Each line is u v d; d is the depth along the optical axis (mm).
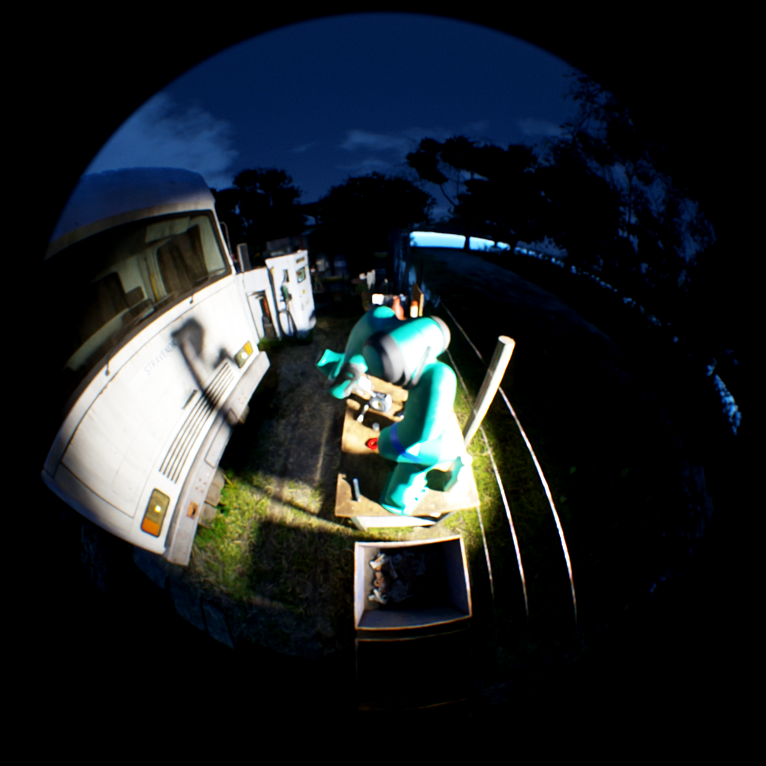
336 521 1293
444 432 578
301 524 1242
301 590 804
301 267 2890
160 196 427
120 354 436
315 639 477
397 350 373
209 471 1041
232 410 1443
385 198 4385
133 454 456
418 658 326
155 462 610
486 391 993
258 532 1114
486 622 543
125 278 882
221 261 1339
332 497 1457
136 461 464
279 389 2449
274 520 1229
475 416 1116
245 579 755
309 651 372
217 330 1314
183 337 942
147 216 408
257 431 1924
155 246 1002
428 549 994
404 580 827
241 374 1686
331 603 756
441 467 860
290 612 632
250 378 1763
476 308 4379
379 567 893
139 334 566
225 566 781
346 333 3600
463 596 535
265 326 3232
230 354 1511
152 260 1087
